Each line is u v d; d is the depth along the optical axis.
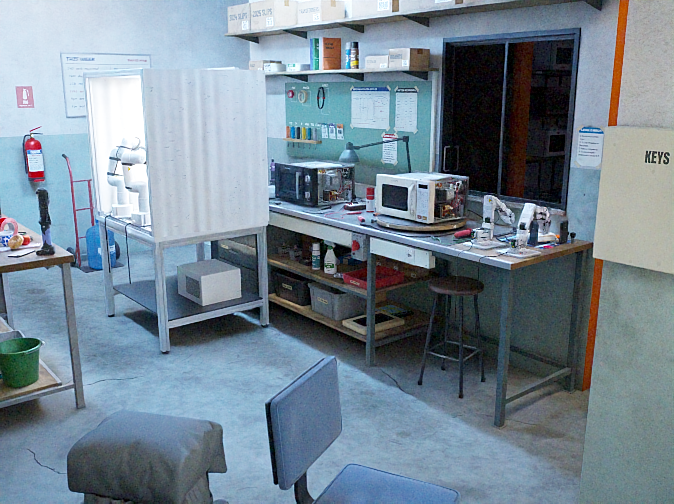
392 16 4.239
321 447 2.116
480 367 3.978
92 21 6.436
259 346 4.555
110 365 4.243
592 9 3.450
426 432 3.411
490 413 3.609
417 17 4.249
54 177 6.492
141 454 1.693
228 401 3.753
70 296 3.518
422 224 3.887
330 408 2.161
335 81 5.159
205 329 4.878
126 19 6.638
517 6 3.718
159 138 4.080
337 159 5.265
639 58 1.734
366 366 4.225
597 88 3.498
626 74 1.768
